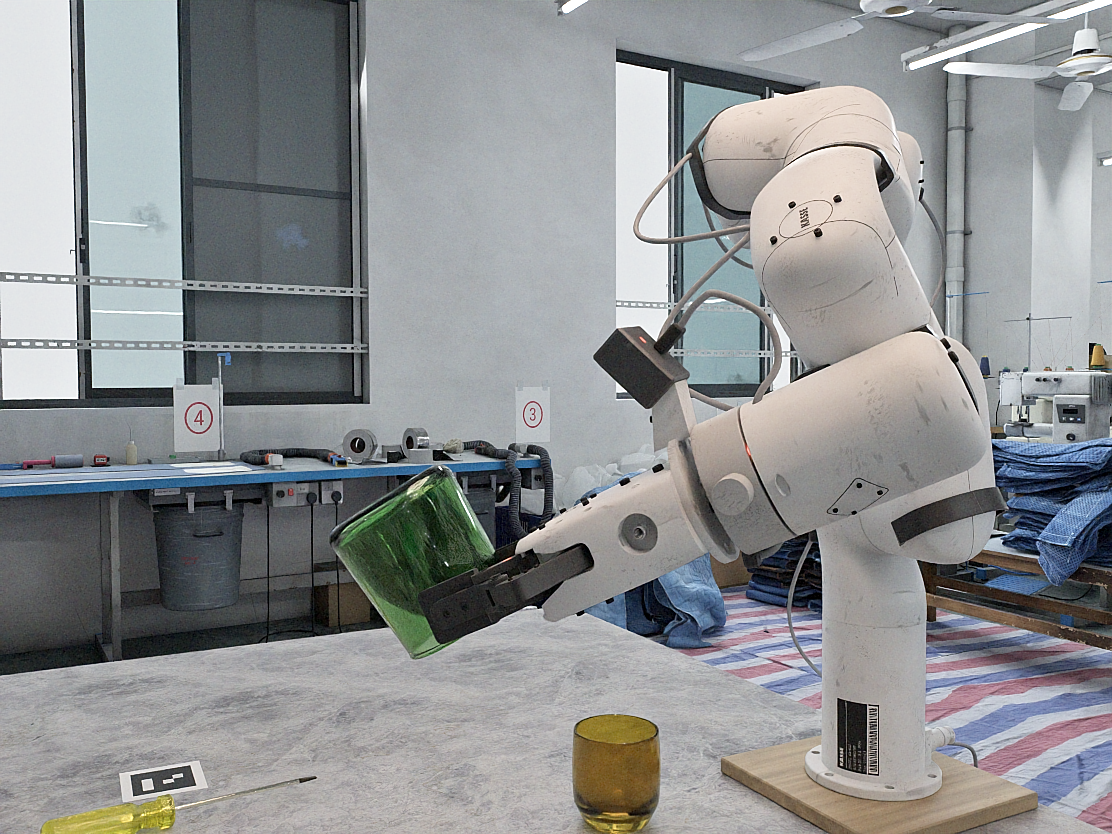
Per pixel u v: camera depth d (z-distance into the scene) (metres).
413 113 4.848
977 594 4.268
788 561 4.783
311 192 4.719
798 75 6.139
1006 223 6.492
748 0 5.915
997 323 6.565
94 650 4.075
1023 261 6.394
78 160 4.230
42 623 4.085
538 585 0.496
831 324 0.514
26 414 4.032
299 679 1.312
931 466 0.469
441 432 4.978
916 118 6.701
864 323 0.511
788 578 4.788
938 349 0.469
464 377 5.034
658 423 0.529
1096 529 3.364
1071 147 6.522
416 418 4.907
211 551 3.791
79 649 4.091
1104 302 7.896
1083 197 6.608
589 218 5.388
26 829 0.875
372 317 4.773
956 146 6.670
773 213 0.545
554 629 1.570
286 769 1.008
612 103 5.442
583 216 5.368
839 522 0.920
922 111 6.730
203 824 0.883
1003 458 3.836
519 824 0.881
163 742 1.085
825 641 0.941
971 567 5.773
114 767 1.015
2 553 4.003
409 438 4.410
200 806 0.921
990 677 3.654
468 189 5.013
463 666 1.368
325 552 4.691
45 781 0.980
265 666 1.372
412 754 1.047
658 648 1.456
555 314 5.297
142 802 0.930
